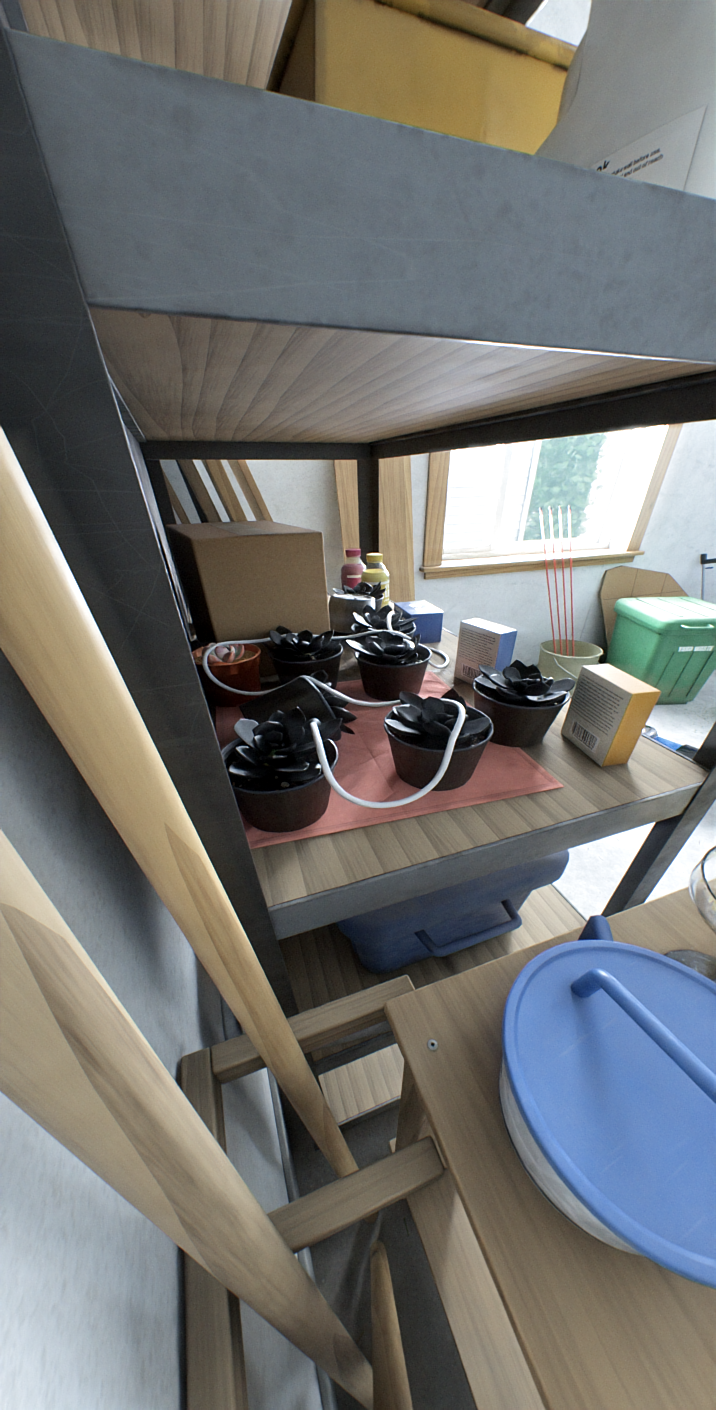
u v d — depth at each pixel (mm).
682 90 202
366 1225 695
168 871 169
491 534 2130
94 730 131
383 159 120
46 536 109
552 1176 211
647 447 2070
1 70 93
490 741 501
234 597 593
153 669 178
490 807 405
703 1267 163
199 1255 148
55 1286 145
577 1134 197
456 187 128
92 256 113
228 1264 158
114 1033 98
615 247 149
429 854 355
